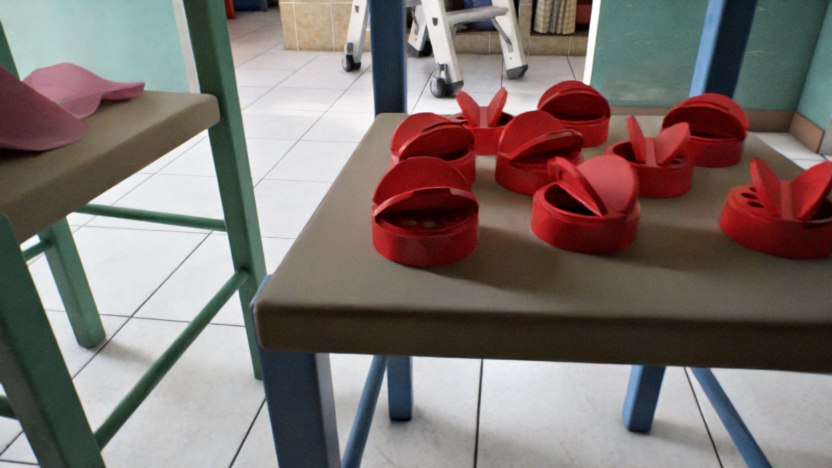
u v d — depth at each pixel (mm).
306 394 339
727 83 572
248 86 2478
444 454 774
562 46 2932
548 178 412
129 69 2105
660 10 1772
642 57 1842
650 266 334
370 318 304
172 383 897
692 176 418
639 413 785
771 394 863
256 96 2334
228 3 4045
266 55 3026
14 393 456
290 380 335
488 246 356
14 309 424
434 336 306
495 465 757
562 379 895
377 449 782
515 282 321
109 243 1287
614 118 576
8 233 412
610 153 432
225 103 687
